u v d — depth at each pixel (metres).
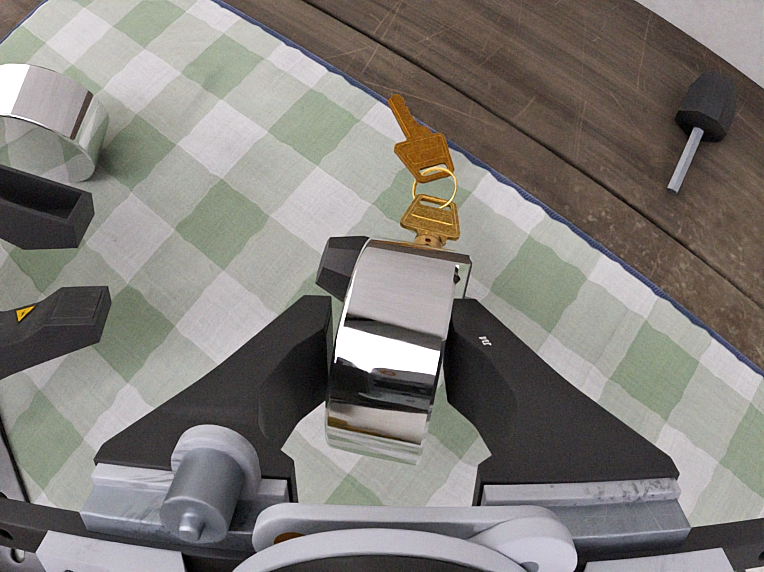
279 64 0.300
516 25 0.310
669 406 0.244
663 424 0.241
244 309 0.259
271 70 0.299
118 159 0.283
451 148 0.283
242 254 0.267
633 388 0.246
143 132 0.288
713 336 0.253
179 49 0.305
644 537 0.091
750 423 0.240
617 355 0.251
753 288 0.262
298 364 0.147
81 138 0.238
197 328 0.256
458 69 0.300
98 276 0.264
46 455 0.237
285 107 0.291
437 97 0.294
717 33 0.297
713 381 0.247
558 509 0.097
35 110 0.217
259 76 0.298
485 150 0.284
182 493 0.083
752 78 0.304
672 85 0.299
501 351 0.142
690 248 0.270
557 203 0.275
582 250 0.267
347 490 0.234
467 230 0.270
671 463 0.102
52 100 0.223
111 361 0.250
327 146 0.284
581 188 0.278
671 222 0.273
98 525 0.093
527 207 0.273
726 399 0.244
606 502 0.097
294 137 0.286
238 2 0.317
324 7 0.315
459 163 0.281
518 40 0.307
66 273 0.264
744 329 0.255
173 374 0.249
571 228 0.270
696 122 0.266
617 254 0.267
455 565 0.068
